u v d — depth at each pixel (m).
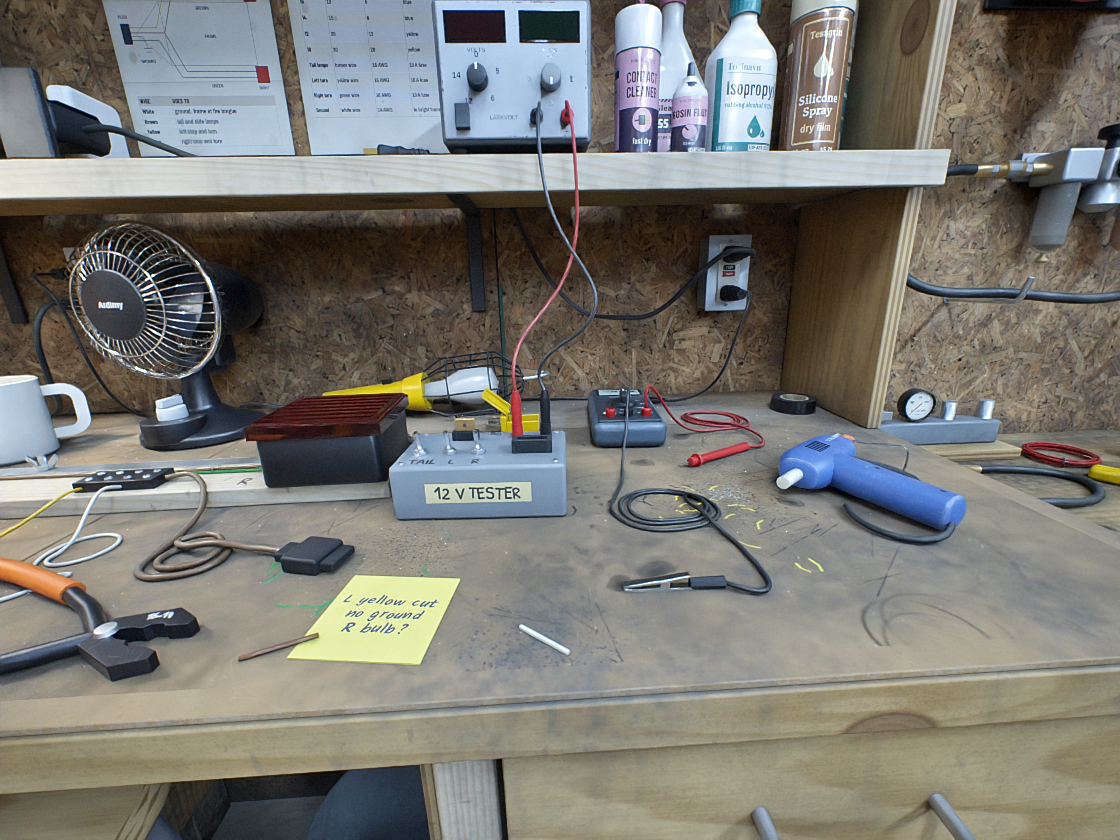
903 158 0.504
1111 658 0.252
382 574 0.338
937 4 0.491
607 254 0.765
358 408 0.521
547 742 0.243
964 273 0.806
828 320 0.695
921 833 0.299
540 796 0.271
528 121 0.470
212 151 0.688
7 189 0.466
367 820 0.872
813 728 0.250
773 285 0.794
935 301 0.817
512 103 0.464
